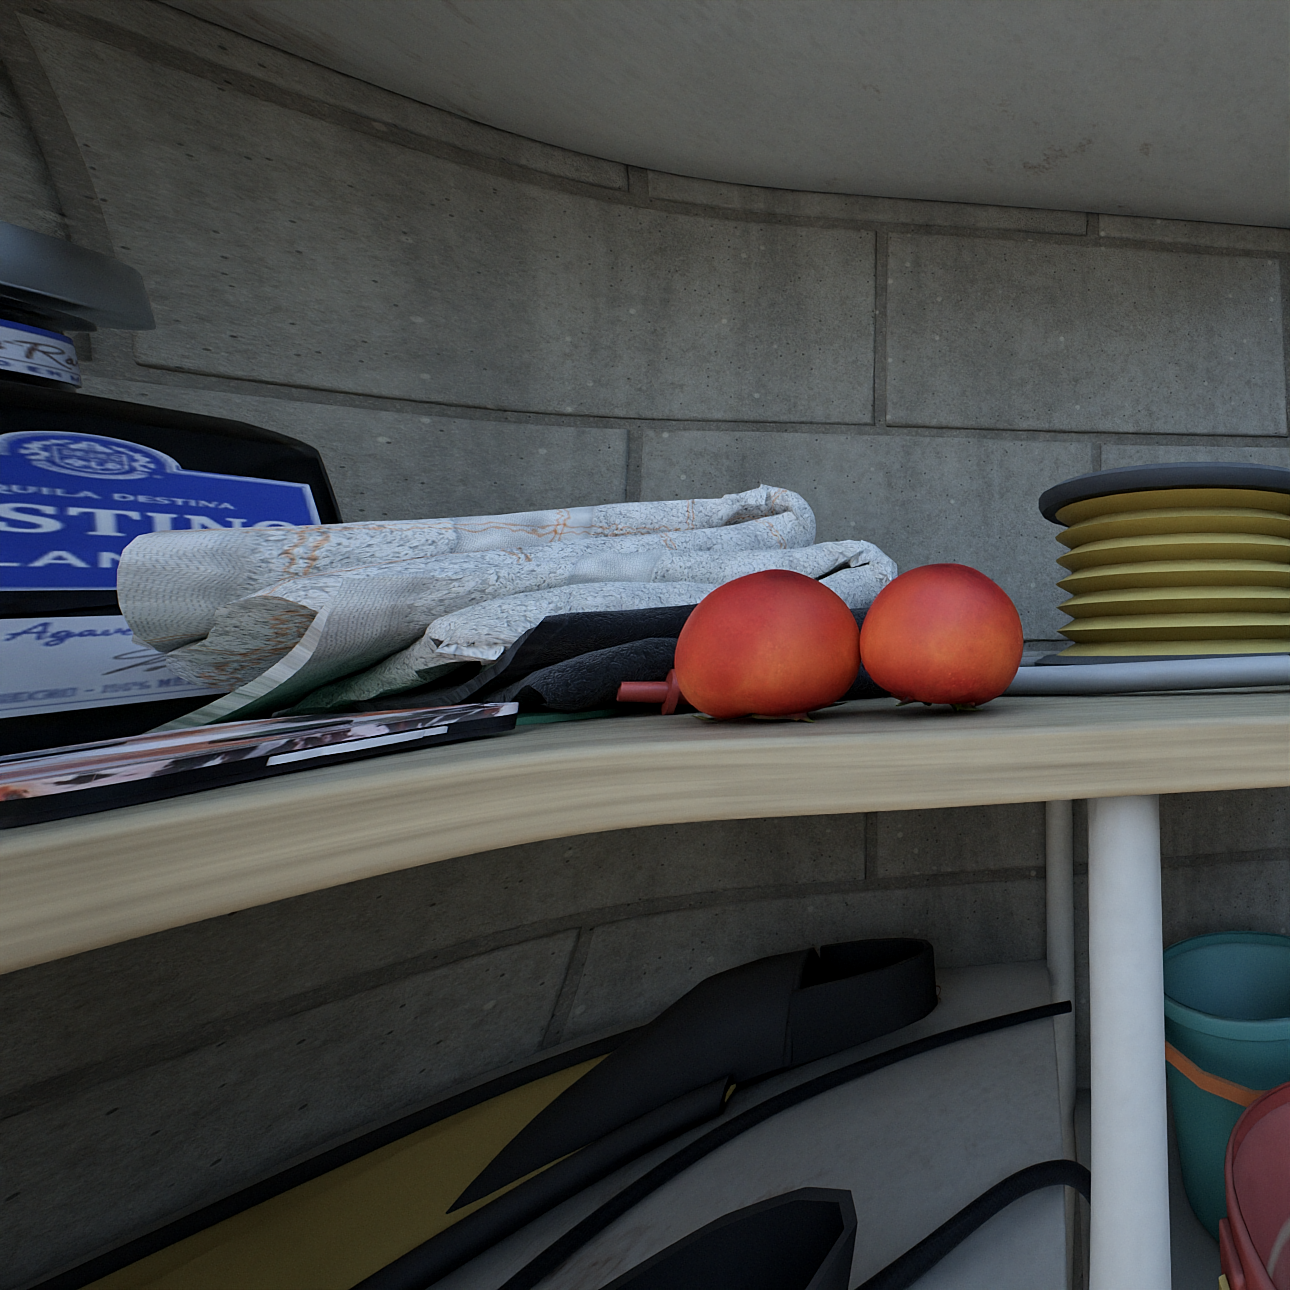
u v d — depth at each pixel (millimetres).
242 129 609
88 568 325
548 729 241
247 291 595
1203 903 655
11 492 322
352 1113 556
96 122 601
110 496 330
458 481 593
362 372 596
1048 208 697
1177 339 712
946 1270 344
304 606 282
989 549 658
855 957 526
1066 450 680
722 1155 424
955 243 684
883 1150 404
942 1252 343
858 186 655
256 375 589
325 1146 546
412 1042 560
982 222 691
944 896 618
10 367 336
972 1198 370
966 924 618
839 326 658
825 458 642
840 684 242
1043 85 541
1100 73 531
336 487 585
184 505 337
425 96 614
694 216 647
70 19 612
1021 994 558
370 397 598
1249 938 608
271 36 606
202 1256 484
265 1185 513
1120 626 381
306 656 268
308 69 619
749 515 386
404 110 623
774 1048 454
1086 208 698
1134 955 219
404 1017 560
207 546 290
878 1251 356
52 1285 510
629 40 526
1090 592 412
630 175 645
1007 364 679
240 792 190
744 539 360
